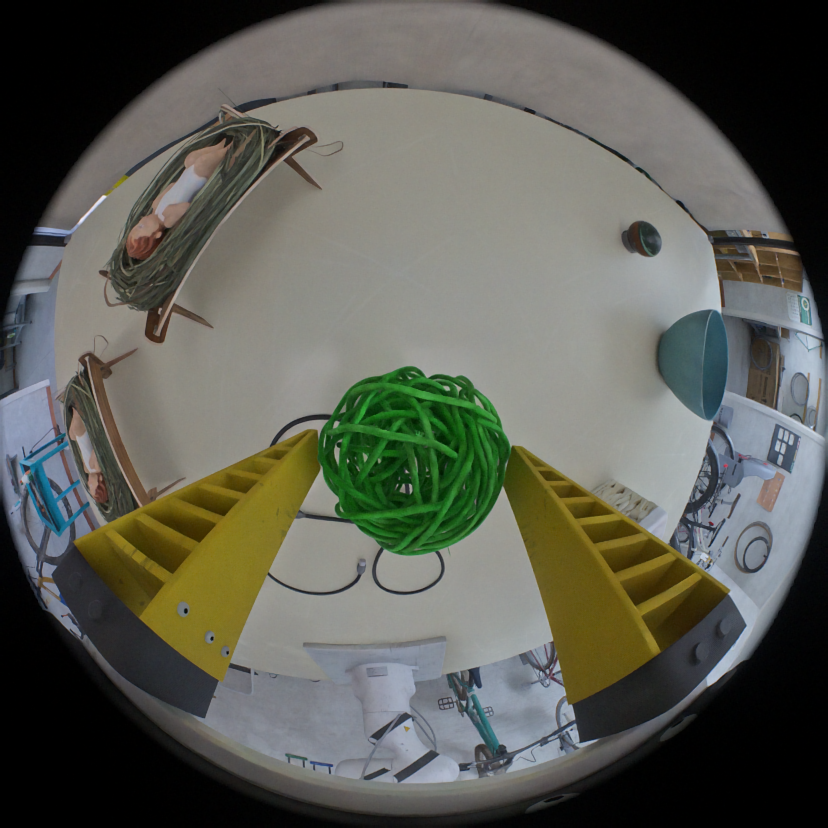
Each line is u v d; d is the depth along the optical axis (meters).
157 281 0.114
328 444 0.083
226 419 0.266
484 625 0.451
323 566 0.341
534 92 0.139
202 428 0.264
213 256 0.212
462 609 0.415
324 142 0.188
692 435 0.410
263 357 0.256
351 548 0.336
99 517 0.263
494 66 0.103
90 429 0.126
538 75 0.096
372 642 0.423
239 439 0.275
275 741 0.581
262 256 0.225
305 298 0.246
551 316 0.284
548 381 0.306
